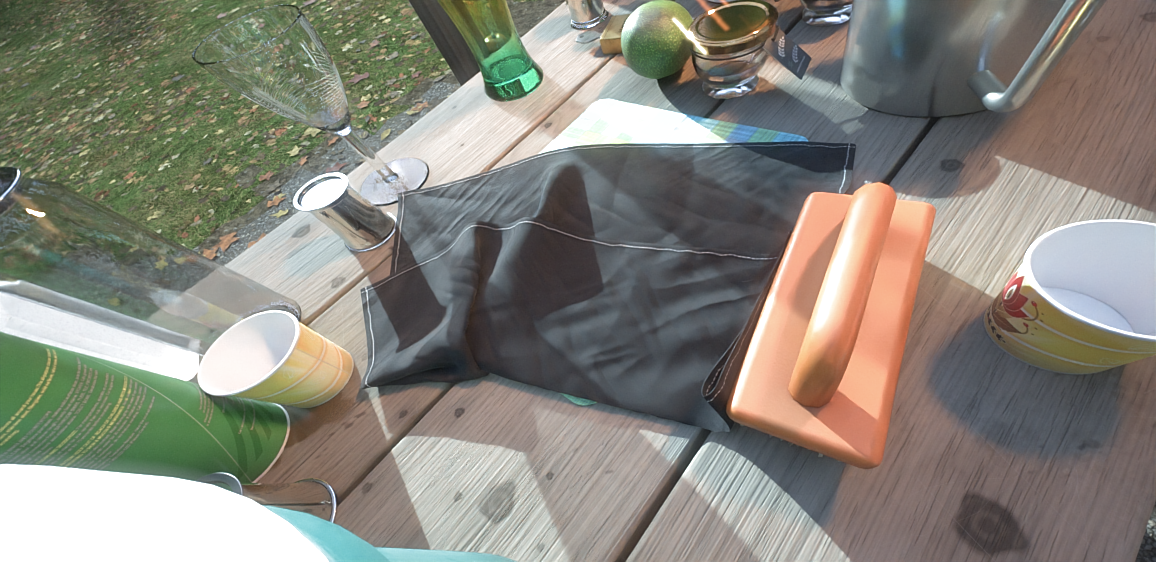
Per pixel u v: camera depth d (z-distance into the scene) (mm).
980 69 289
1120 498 191
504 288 315
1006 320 218
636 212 343
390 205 433
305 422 312
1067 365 211
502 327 302
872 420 191
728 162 349
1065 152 286
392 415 298
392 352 319
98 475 85
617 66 472
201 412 263
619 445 249
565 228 334
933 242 273
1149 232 196
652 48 384
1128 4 341
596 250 329
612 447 250
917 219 239
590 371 274
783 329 222
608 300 301
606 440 253
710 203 329
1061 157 285
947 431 218
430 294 346
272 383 275
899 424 223
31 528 77
